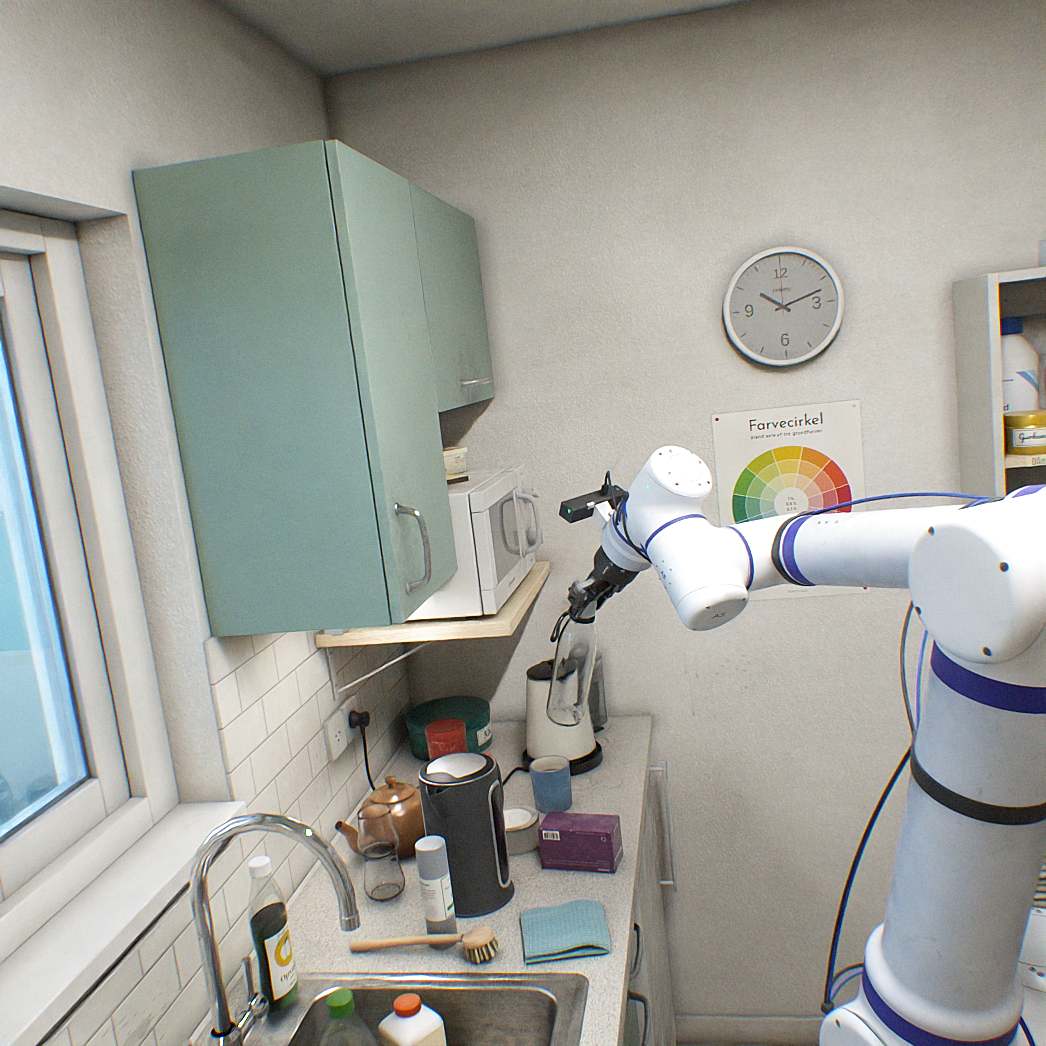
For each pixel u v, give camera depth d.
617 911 1.586
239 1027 1.292
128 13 1.474
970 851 0.909
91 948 1.186
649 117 2.172
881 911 2.408
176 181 1.435
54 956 1.178
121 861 1.405
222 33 1.782
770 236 2.174
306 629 1.528
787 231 2.166
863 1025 1.056
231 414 1.485
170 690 1.554
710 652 2.365
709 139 2.159
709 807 2.436
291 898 1.735
